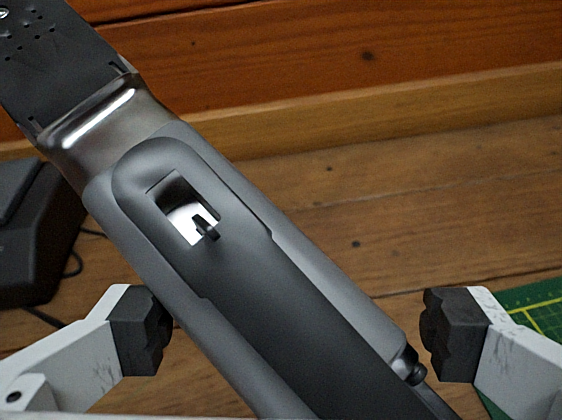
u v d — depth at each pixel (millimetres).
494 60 454
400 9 402
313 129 469
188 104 452
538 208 377
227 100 453
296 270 82
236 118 447
